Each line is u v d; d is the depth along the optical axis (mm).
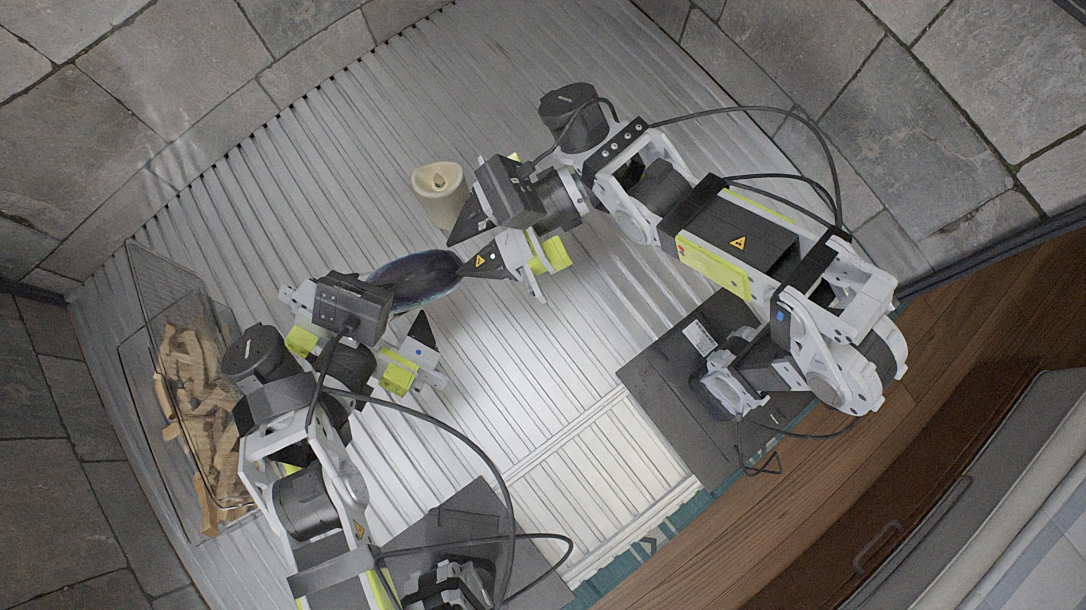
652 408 814
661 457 824
